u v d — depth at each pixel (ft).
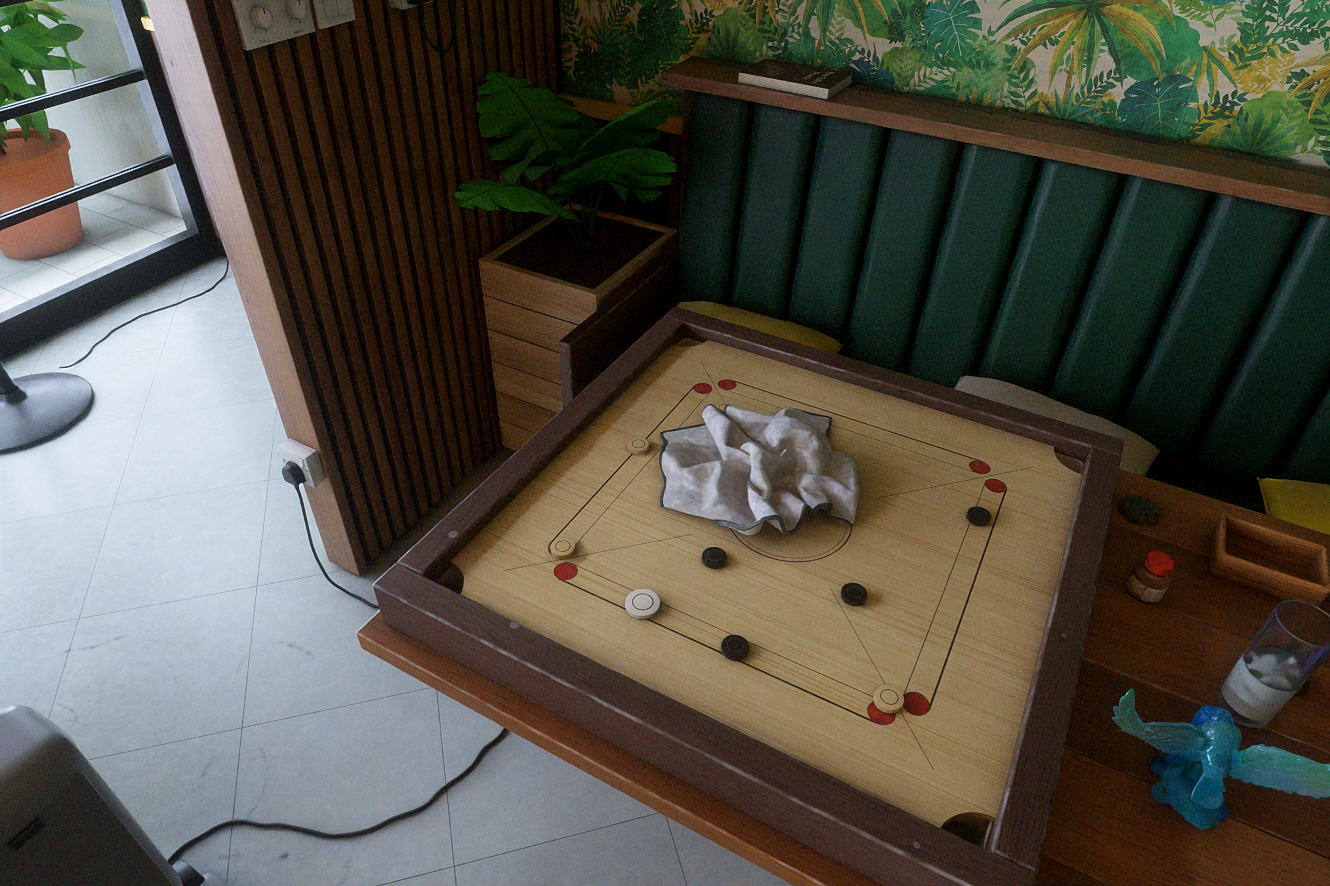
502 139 6.191
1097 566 3.328
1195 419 5.486
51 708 5.747
